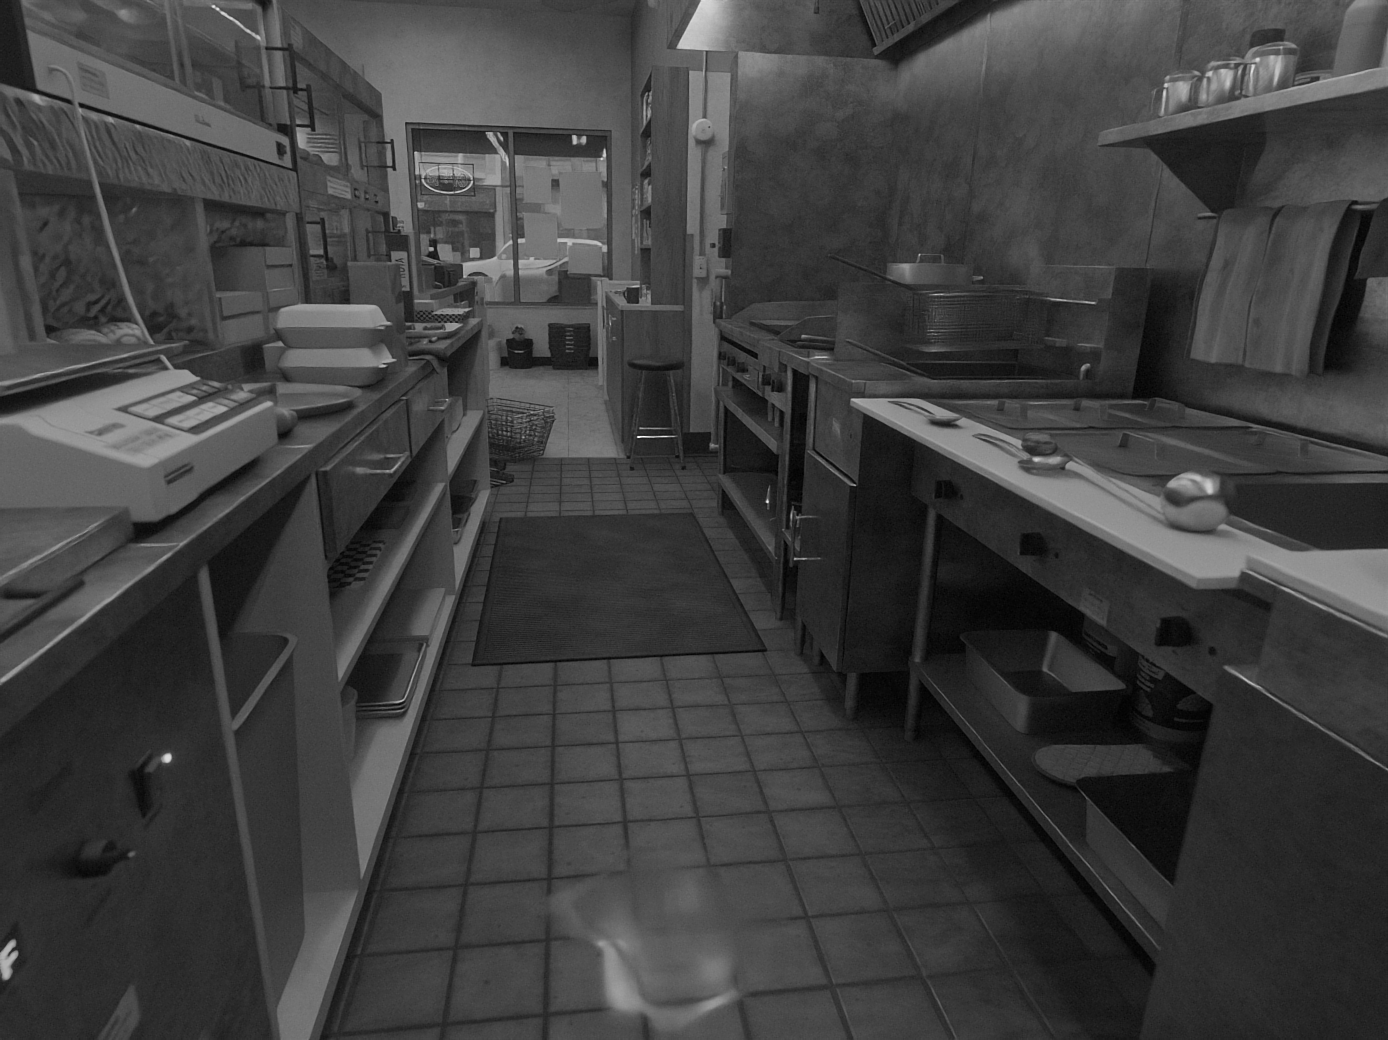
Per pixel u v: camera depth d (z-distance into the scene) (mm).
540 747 2140
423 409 2108
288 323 1726
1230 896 847
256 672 1278
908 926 1585
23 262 1161
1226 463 1395
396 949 1510
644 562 3413
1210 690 1091
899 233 3715
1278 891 789
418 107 8513
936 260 3349
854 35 3651
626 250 9179
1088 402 1956
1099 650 1984
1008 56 2773
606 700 2368
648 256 5703
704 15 3551
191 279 1743
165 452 881
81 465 824
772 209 3798
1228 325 1785
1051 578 1449
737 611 2958
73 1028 642
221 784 917
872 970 1486
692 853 1768
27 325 1169
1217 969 867
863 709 2348
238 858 958
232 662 1270
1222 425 1705
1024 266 2704
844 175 3797
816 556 2369
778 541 2839
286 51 2265
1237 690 832
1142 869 1314
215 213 2273
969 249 3072
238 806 957
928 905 1640
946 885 1692
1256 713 810
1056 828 1507
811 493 2404
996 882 1703
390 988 1430
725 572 3350
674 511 4136
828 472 2240
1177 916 923
